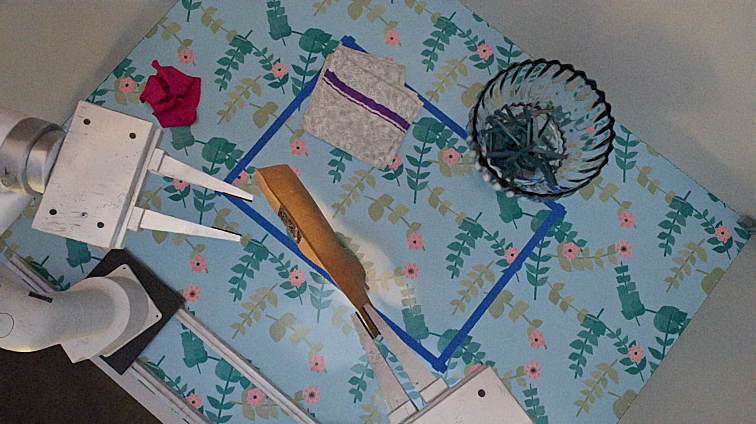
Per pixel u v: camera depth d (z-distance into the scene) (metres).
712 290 0.929
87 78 0.921
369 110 0.929
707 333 0.857
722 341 0.812
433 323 0.915
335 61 0.929
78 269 0.917
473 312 0.918
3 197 0.488
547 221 0.941
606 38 0.799
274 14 0.984
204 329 0.887
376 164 0.937
